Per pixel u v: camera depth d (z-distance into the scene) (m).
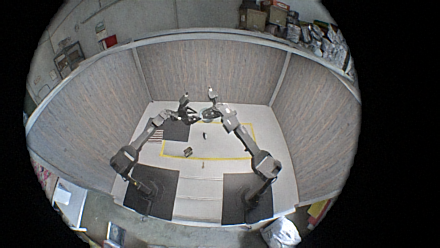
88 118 0.521
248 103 1.245
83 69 0.425
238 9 1.043
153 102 1.368
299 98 0.682
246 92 1.143
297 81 0.692
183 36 0.322
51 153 0.233
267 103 1.201
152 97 1.349
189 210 0.572
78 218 0.574
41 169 0.489
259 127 1.006
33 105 0.893
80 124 0.456
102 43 1.203
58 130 0.300
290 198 0.488
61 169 0.272
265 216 0.442
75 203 0.741
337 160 0.236
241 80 1.053
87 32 1.249
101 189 0.532
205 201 0.612
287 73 0.826
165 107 1.291
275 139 0.887
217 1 1.012
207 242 0.768
